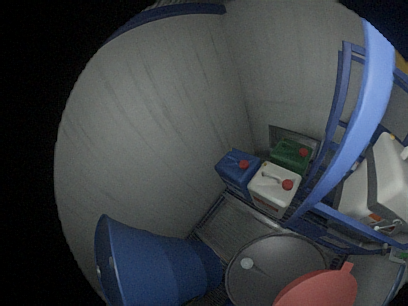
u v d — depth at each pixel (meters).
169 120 0.474
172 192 0.673
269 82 0.606
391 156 0.117
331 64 0.275
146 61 0.179
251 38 0.351
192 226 0.983
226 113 0.792
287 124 0.819
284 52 0.366
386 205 0.121
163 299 0.139
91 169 0.150
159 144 0.484
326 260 0.247
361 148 0.091
